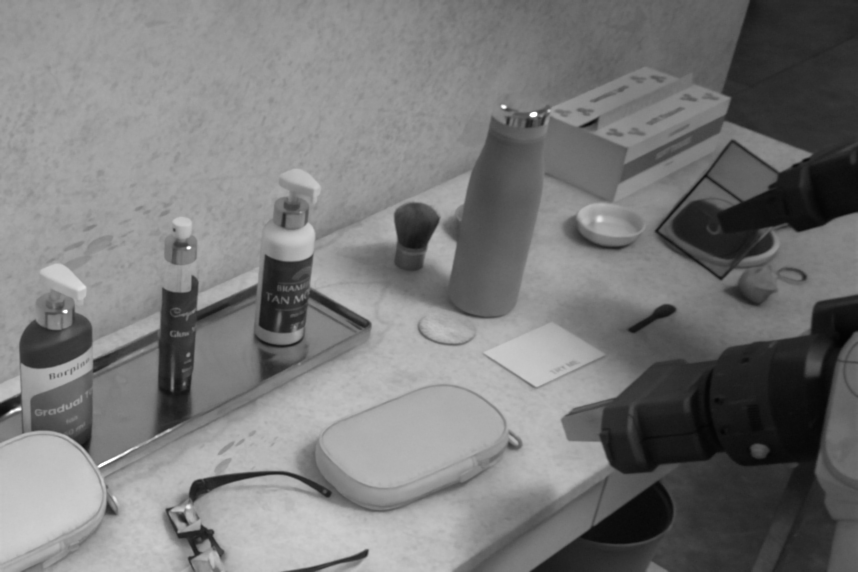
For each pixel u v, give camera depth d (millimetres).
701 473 2630
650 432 1003
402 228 1437
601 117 1579
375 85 1473
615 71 1792
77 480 1121
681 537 2486
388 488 1143
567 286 1448
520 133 1277
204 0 1245
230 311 1396
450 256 1494
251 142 1386
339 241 1516
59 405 1171
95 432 1237
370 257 1490
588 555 1810
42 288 1293
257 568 1105
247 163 1398
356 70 1439
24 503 1097
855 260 1498
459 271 1385
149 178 1314
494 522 1152
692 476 2623
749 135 1738
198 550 1121
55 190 1241
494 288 1372
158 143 1299
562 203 1591
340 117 1461
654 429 1000
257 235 1468
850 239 1534
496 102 1288
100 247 1317
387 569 1106
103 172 1270
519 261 1360
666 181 1637
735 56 4222
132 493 1176
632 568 1830
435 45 1508
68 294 1101
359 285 1445
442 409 1213
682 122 1607
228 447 1227
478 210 1332
